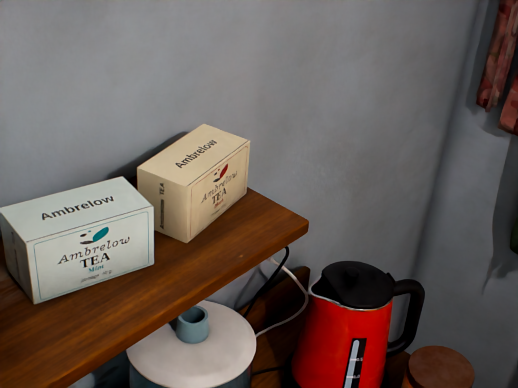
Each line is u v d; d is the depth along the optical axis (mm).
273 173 1293
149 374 962
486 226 1896
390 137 1597
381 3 1328
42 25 801
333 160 1442
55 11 806
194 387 960
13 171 855
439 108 1735
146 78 956
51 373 733
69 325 786
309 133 1329
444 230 1974
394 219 1814
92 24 852
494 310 1995
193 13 971
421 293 1282
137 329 798
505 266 1916
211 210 947
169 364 968
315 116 1319
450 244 1983
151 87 970
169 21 944
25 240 757
